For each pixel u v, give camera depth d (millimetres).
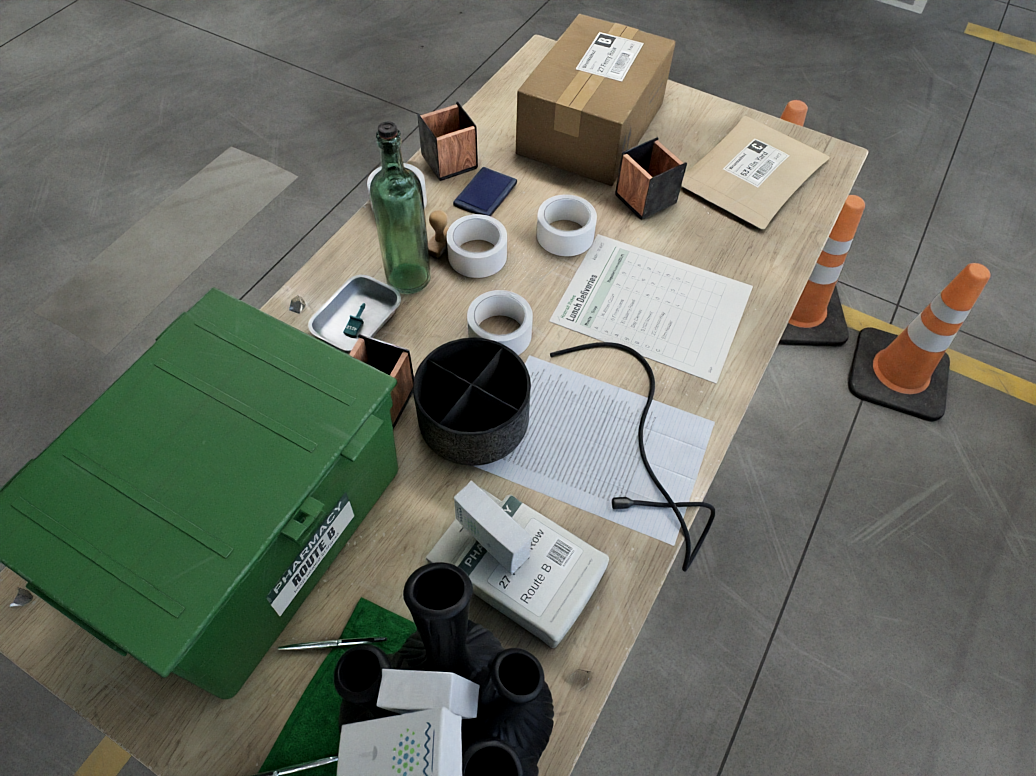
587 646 930
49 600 770
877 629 1818
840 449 2096
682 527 1010
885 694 1735
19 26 3194
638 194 1317
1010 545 1943
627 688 1736
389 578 974
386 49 3125
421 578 705
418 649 803
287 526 786
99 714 876
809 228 1341
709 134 1482
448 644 713
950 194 2686
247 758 854
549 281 1261
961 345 2306
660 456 1079
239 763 851
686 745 1670
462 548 990
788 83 3038
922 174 2743
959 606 1852
